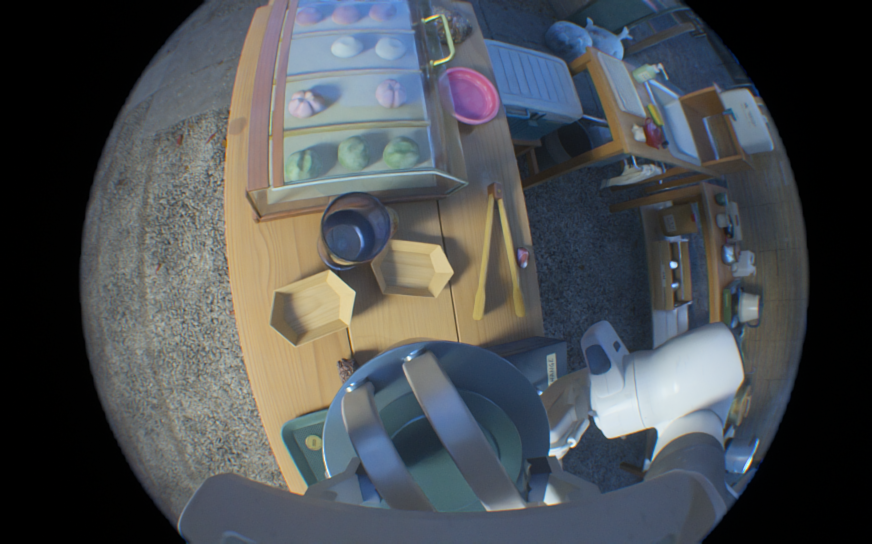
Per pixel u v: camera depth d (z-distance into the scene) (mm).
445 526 88
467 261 576
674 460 197
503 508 124
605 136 1540
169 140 1014
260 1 1106
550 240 1709
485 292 587
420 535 84
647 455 1743
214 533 57
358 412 141
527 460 140
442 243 562
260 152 312
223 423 1100
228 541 59
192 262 1089
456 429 130
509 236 584
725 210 1341
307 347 477
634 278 1980
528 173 1678
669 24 3412
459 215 573
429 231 553
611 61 998
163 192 1011
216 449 1064
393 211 493
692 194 1316
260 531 71
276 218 449
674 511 66
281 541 69
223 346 1144
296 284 435
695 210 2441
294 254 474
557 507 92
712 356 233
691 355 252
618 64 1008
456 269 568
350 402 149
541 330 629
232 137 431
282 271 467
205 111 1076
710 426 214
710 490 62
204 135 1086
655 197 1559
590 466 1841
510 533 82
